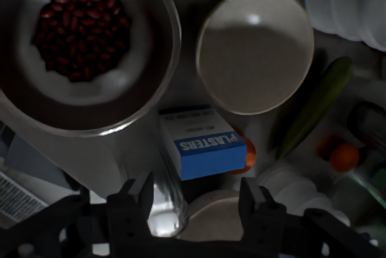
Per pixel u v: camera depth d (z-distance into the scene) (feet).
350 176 1.694
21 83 0.775
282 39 1.005
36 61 0.825
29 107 0.764
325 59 1.213
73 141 1.045
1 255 0.236
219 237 1.411
